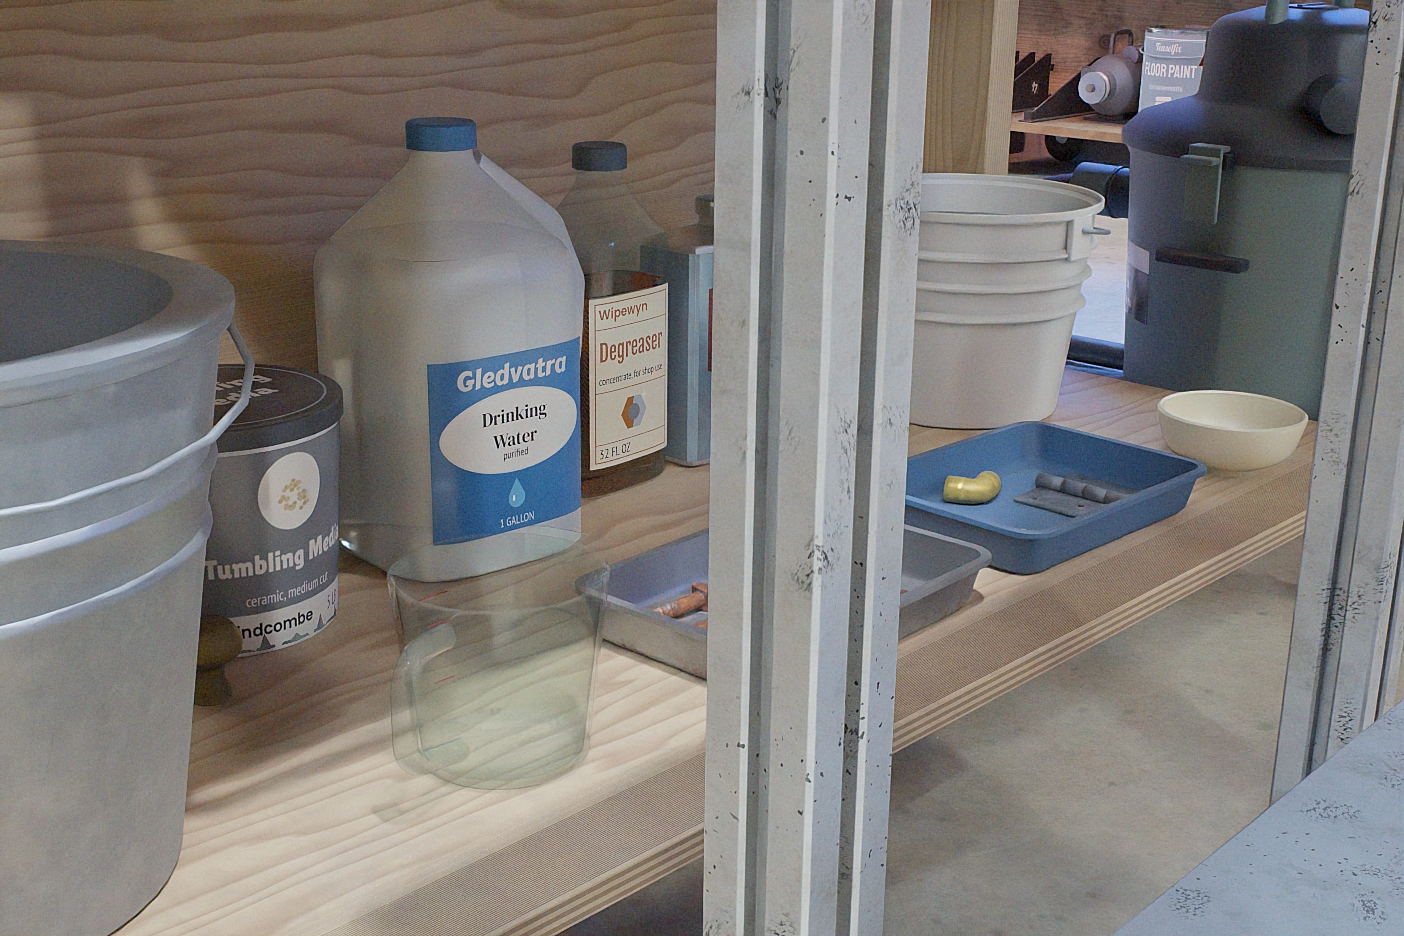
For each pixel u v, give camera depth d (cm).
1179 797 116.3
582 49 134.1
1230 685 133.1
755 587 48.9
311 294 121.1
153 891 75.0
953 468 127.8
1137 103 346.8
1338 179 162.4
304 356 121.8
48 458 62.2
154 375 65.4
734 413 47.5
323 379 104.3
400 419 107.1
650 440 128.4
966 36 159.0
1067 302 142.8
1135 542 119.0
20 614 63.6
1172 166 170.6
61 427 62.1
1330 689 84.1
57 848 68.5
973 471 129.4
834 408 45.7
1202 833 111.8
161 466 64.6
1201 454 130.9
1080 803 115.4
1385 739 68.8
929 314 140.0
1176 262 169.1
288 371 106.0
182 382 67.5
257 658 99.4
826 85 43.0
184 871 77.7
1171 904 57.3
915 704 94.7
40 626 64.0
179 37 109.7
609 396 124.0
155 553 68.5
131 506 66.3
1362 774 66.0
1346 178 162.3
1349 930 55.9
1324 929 56.0
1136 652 138.7
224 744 89.3
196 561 72.8
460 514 109.0
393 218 107.4
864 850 51.7
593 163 121.0
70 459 62.9
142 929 73.3
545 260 109.2
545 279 109.0
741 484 48.0
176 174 111.6
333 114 119.1
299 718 92.2
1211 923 56.2
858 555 48.9
